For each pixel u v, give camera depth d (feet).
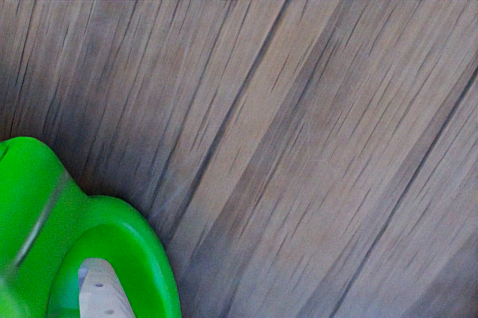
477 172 0.593
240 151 0.599
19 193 0.481
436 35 0.536
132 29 0.551
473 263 0.641
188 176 0.615
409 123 0.575
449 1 0.522
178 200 0.629
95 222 0.555
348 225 0.629
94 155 0.611
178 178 0.617
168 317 0.633
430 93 0.560
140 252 0.622
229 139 0.594
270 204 0.624
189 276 0.672
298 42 0.547
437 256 0.640
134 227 0.606
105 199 0.570
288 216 0.629
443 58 0.545
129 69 0.568
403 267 0.648
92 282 0.500
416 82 0.556
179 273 0.671
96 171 0.619
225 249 0.653
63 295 0.641
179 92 0.575
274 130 0.587
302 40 0.545
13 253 0.469
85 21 0.550
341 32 0.540
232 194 0.621
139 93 0.578
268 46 0.550
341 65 0.554
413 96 0.562
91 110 0.589
